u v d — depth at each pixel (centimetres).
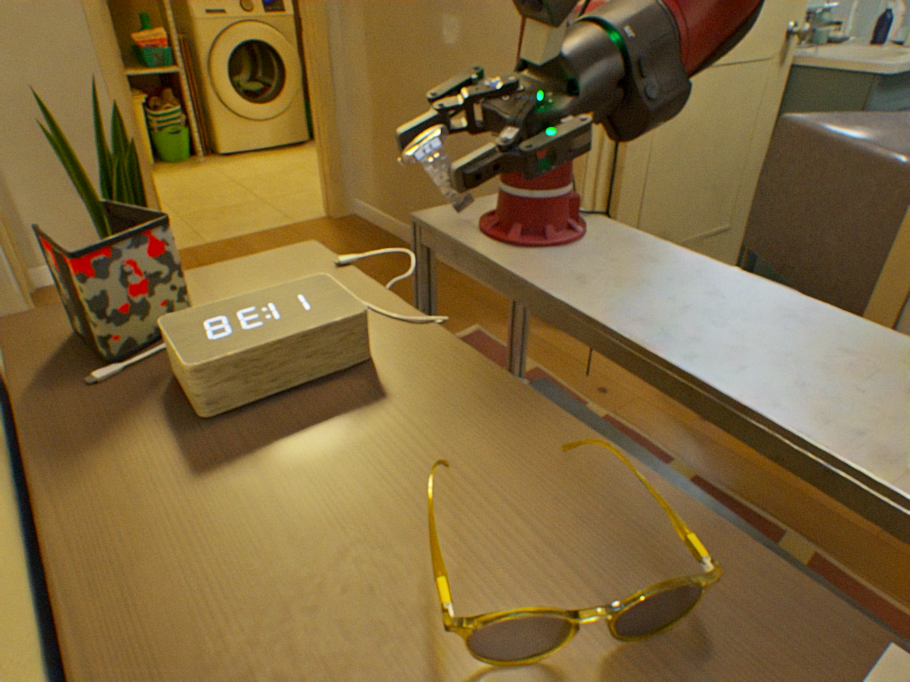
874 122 178.7
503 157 41.6
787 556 99.6
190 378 43.2
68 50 216.1
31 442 42.8
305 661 29.2
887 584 124.5
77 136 228.7
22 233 231.3
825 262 161.2
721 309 87.5
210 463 41.0
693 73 51.3
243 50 445.6
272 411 45.8
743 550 34.8
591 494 38.5
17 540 36.8
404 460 41.2
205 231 294.9
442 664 29.0
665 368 77.0
